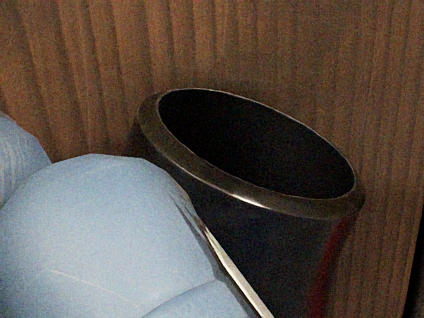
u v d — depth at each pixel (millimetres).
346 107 252
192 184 196
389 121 256
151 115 211
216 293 56
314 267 209
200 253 58
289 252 202
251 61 240
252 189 195
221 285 57
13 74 237
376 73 245
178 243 58
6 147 72
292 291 208
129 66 238
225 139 248
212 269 58
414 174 270
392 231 285
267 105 244
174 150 200
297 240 201
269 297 205
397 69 244
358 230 283
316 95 248
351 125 256
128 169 61
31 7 225
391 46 239
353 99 250
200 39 234
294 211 197
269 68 242
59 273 56
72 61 236
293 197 198
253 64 240
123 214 58
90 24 229
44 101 244
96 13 227
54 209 58
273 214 195
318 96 249
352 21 234
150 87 243
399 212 280
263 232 197
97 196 58
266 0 228
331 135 258
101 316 55
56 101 244
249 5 229
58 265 56
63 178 60
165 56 237
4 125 76
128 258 56
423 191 275
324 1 229
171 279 56
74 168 61
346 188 225
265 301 205
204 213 197
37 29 229
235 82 244
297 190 245
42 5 225
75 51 234
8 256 59
